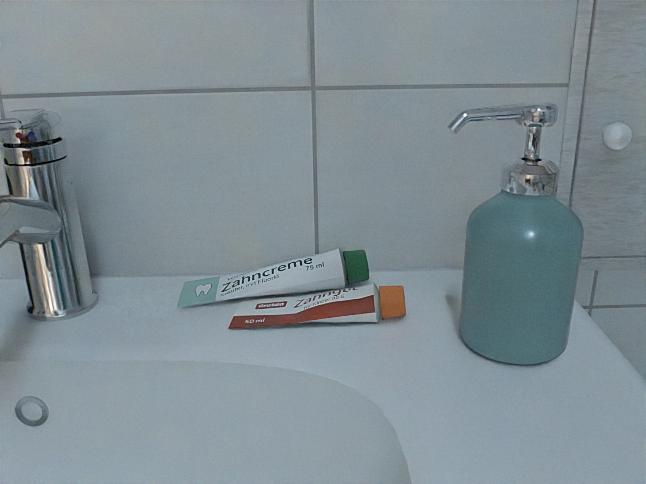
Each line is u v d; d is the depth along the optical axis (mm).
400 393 361
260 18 458
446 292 484
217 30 461
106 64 468
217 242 524
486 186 510
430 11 459
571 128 490
